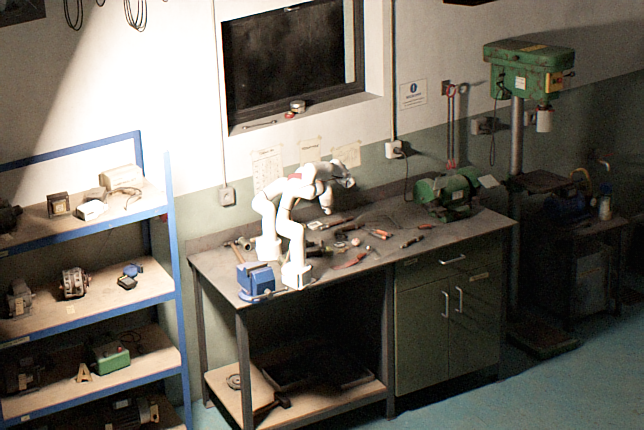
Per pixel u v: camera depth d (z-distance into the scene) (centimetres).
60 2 396.7
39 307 401.5
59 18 398.4
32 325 385.4
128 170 407.6
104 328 442.8
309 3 447.1
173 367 402.0
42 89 404.4
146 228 432.4
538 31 465.4
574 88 480.3
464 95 463.4
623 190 506.5
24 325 386.9
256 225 446.6
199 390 466.2
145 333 436.8
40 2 393.8
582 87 481.5
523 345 452.7
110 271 424.8
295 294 389.4
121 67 411.5
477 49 458.5
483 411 413.6
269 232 416.2
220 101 428.6
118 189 403.8
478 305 416.1
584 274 460.2
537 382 426.7
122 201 394.1
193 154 431.8
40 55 400.3
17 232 381.7
